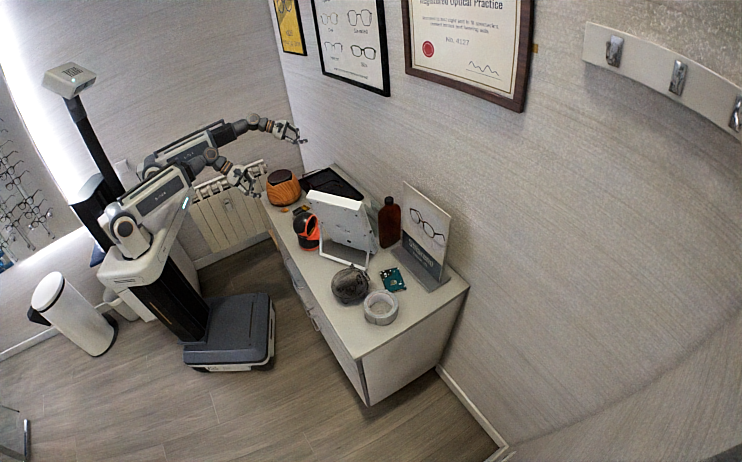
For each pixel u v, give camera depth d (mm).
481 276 863
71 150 1334
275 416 1385
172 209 1087
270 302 1807
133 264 862
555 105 437
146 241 884
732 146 145
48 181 1259
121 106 1397
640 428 249
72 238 1595
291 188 1345
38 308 1229
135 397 1448
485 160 672
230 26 1475
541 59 416
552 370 662
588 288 497
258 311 1662
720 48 109
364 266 1062
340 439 1261
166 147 1089
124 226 798
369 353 825
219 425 1342
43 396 1320
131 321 1940
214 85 1641
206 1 1314
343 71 1095
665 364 308
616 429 329
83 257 1709
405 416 1315
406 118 895
